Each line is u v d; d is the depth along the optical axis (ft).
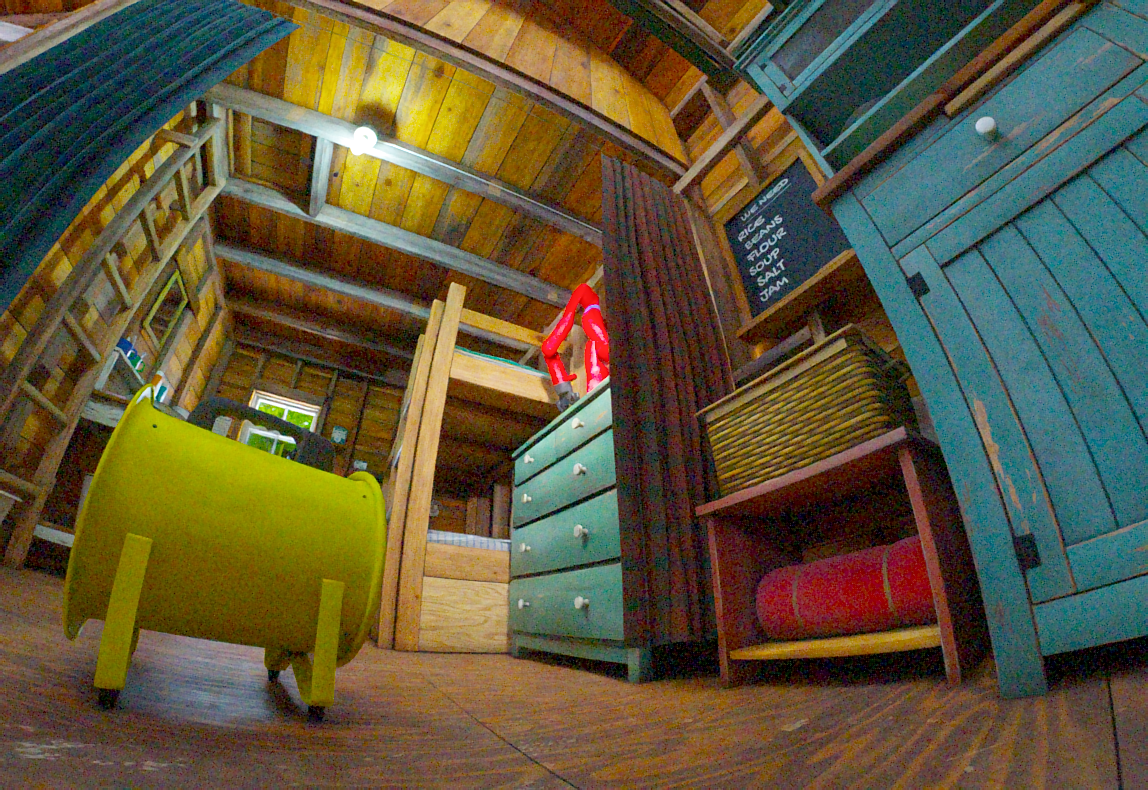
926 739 0.908
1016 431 1.250
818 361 2.527
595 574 3.581
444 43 4.794
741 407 3.011
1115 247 0.986
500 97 5.805
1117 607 0.764
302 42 4.489
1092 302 1.061
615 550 3.438
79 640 1.219
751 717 1.620
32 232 1.407
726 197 6.548
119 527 0.993
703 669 3.231
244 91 4.805
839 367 2.403
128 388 4.885
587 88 6.307
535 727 1.671
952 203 1.650
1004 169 1.413
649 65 7.848
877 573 2.104
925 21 2.627
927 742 0.884
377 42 4.758
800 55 3.559
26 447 2.796
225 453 1.530
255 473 1.587
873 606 2.044
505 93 5.753
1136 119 0.865
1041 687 0.875
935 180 1.736
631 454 3.498
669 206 5.880
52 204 1.520
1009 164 1.390
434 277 9.241
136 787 0.456
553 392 7.452
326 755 0.996
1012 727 0.756
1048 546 1.033
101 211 3.418
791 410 2.643
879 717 1.236
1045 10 1.113
